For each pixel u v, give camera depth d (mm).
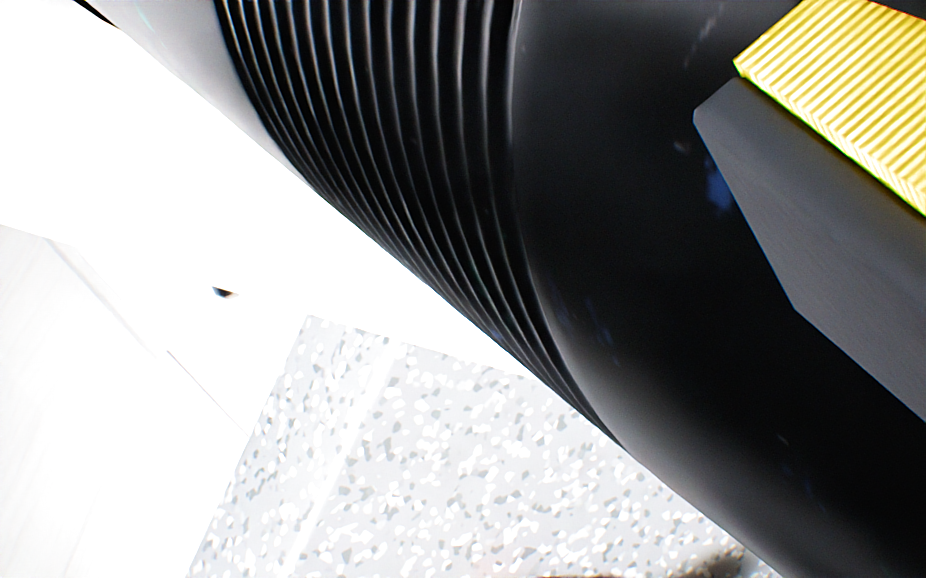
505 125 175
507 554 638
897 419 141
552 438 629
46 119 299
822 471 152
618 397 178
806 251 70
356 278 333
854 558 154
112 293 727
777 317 151
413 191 196
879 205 65
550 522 641
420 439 608
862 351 73
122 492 695
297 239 325
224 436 662
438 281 208
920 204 65
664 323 163
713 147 71
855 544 152
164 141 309
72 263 754
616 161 162
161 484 680
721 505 174
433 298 341
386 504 611
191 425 675
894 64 67
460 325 345
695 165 154
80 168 304
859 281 67
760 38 71
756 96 70
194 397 678
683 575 675
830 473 151
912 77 67
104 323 741
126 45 301
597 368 178
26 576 737
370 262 333
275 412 622
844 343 74
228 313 674
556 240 173
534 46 169
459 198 187
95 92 301
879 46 68
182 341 689
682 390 165
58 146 302
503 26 173
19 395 757
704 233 155
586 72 163
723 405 161
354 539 610
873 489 146
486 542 633
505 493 629
